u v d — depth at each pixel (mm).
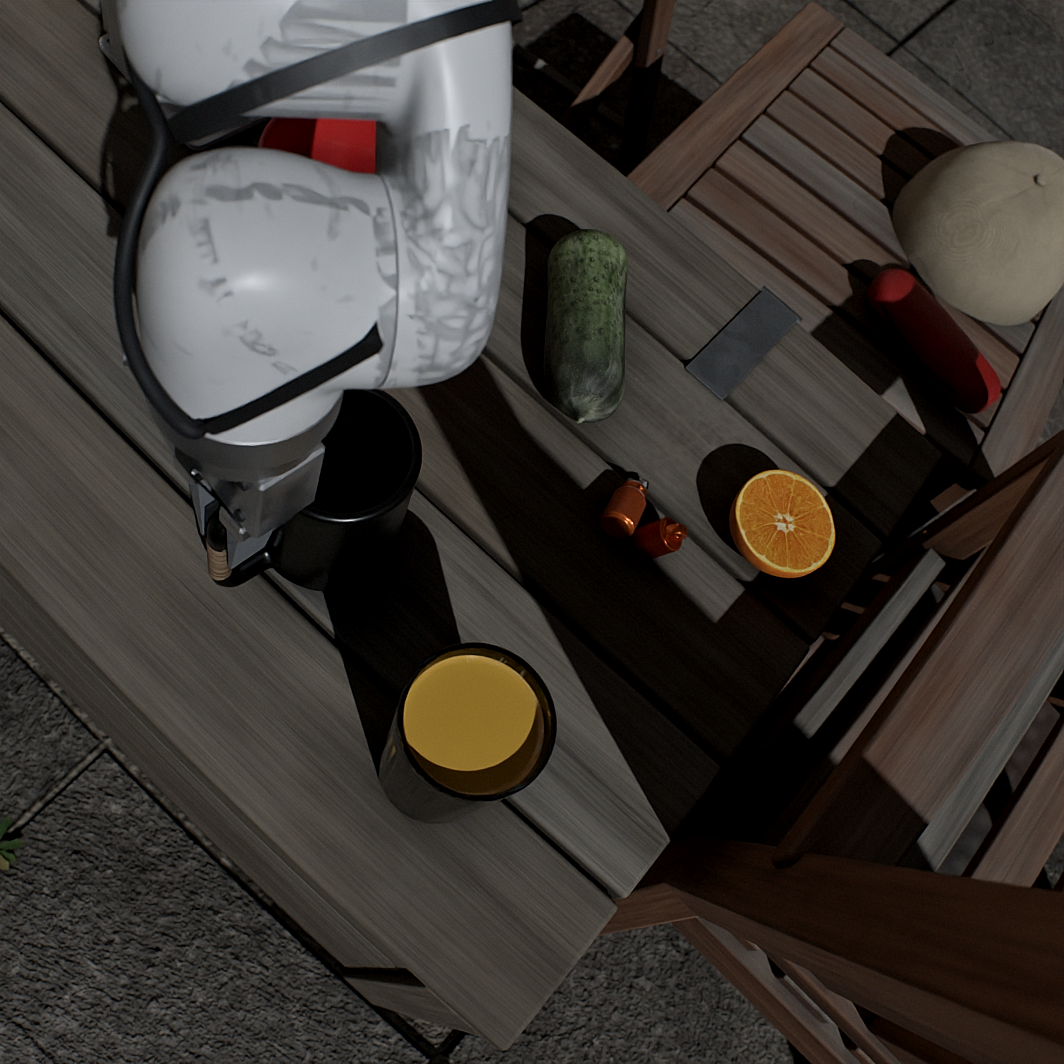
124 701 614
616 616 625
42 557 544
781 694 1249
